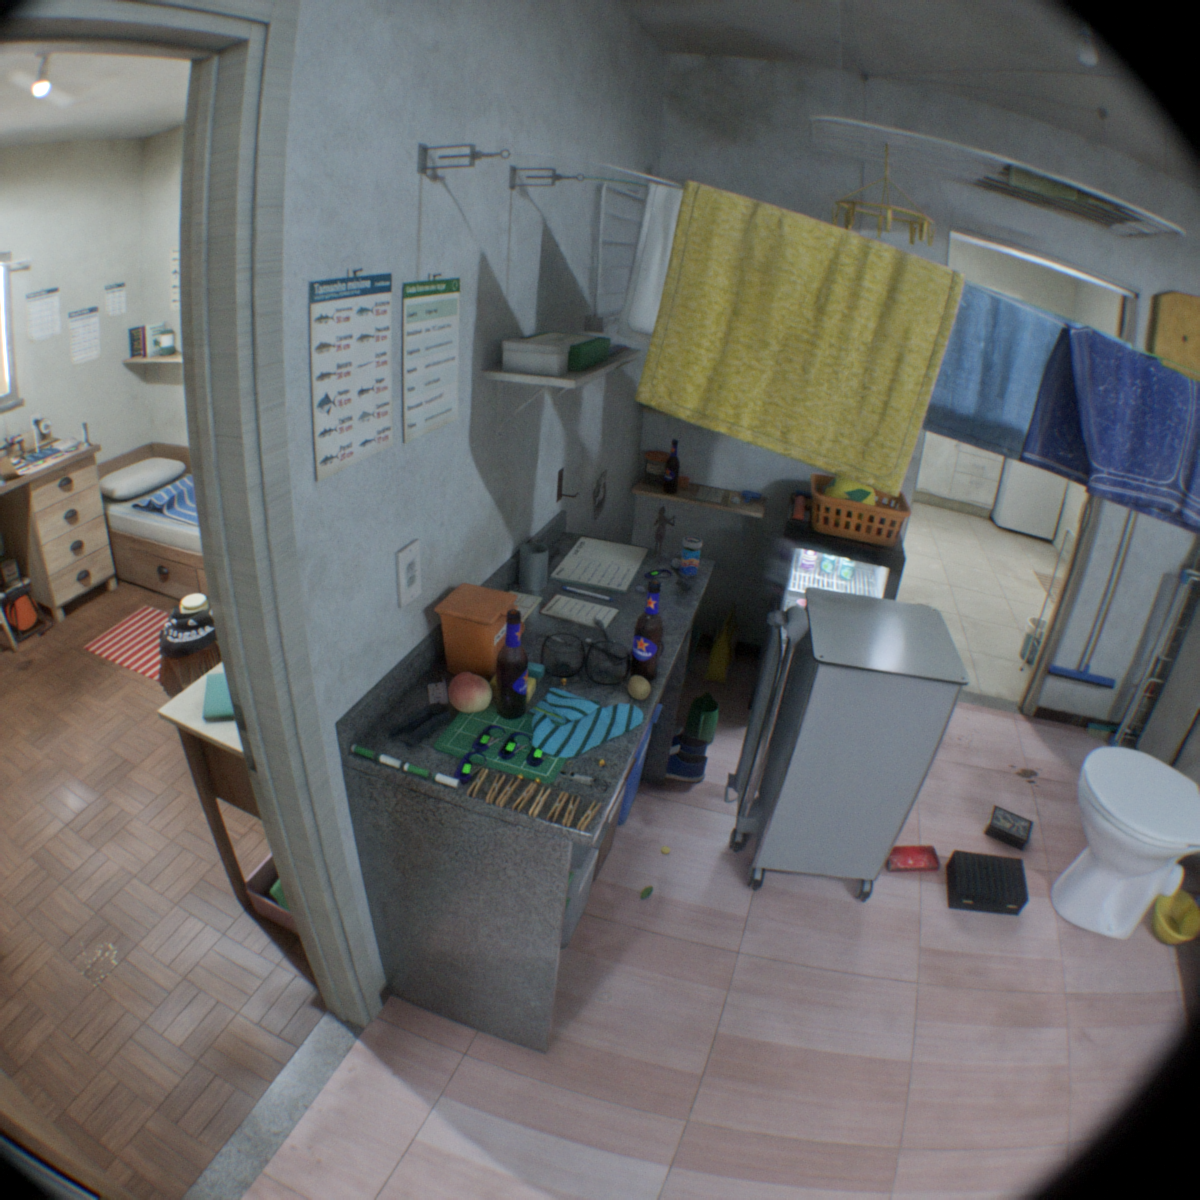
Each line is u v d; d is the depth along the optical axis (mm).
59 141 2746
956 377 1250
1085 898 1716
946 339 913
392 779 1271
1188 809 1468
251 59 665
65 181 2928
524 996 1454
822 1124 1304
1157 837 1407
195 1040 1444
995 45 1309
